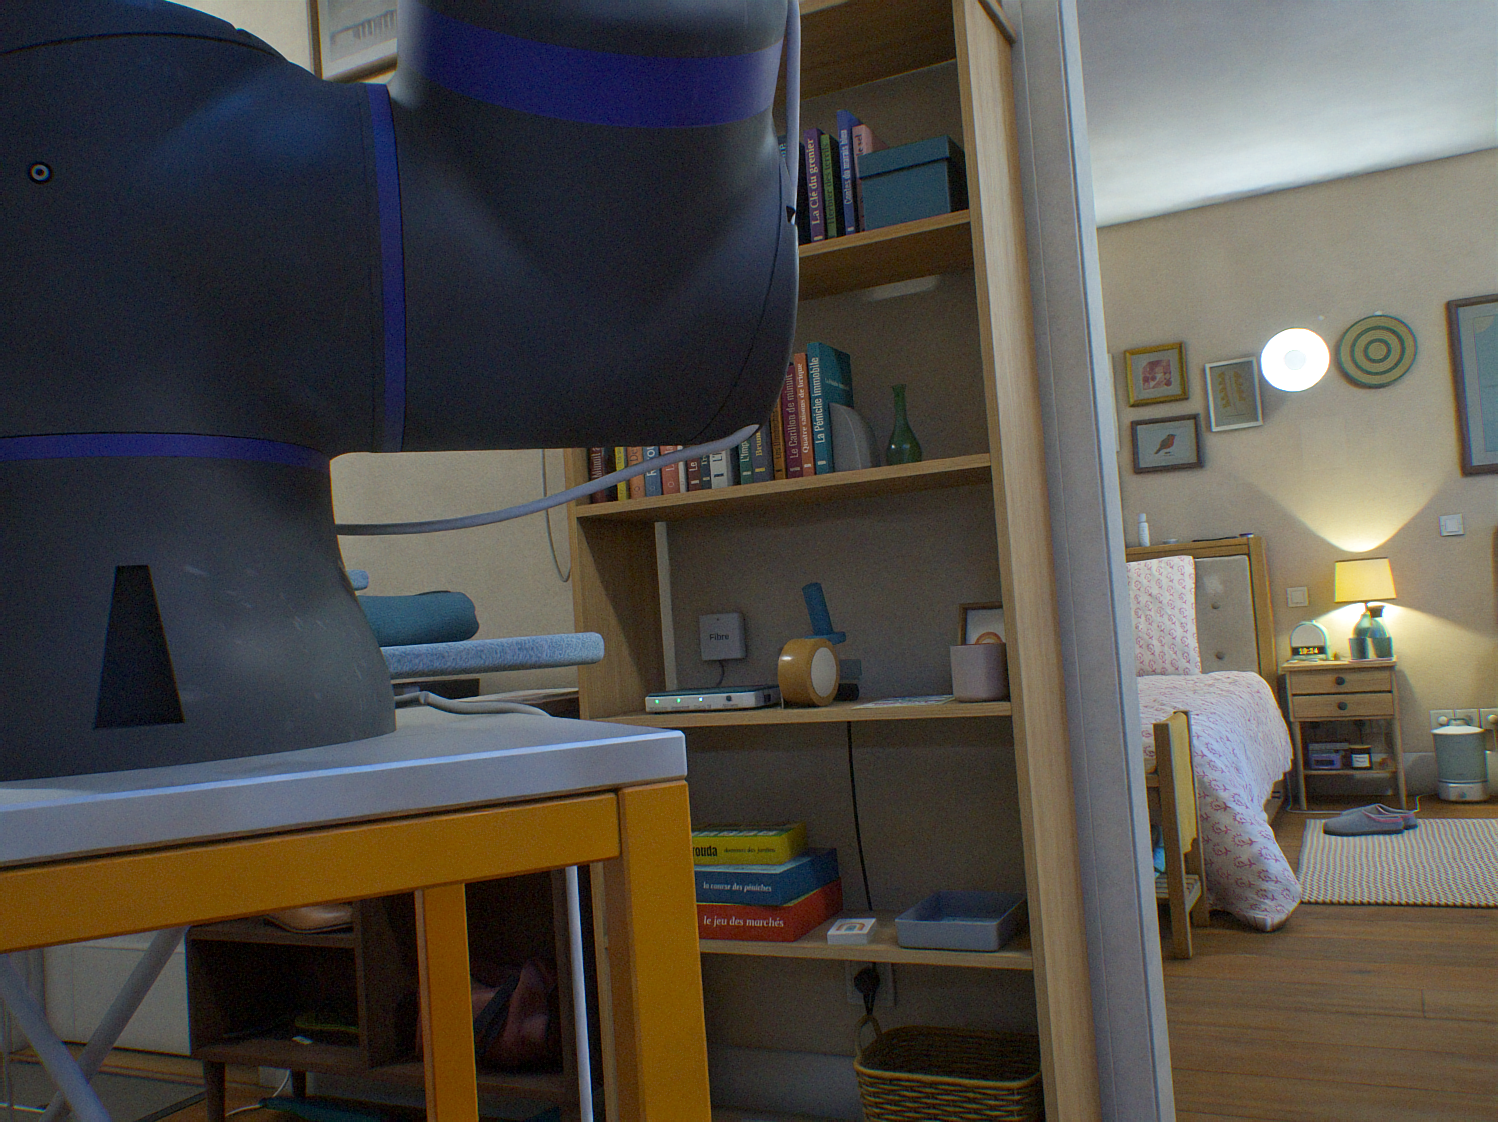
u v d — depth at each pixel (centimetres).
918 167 183.1
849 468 192.5
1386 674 500.8
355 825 38.0
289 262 48.1
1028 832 173.8
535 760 40.2
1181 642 539.2
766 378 56.5
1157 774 319.7
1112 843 193.8
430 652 108.1
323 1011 255.8
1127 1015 192.4
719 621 223.1
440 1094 71.6
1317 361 532.7
